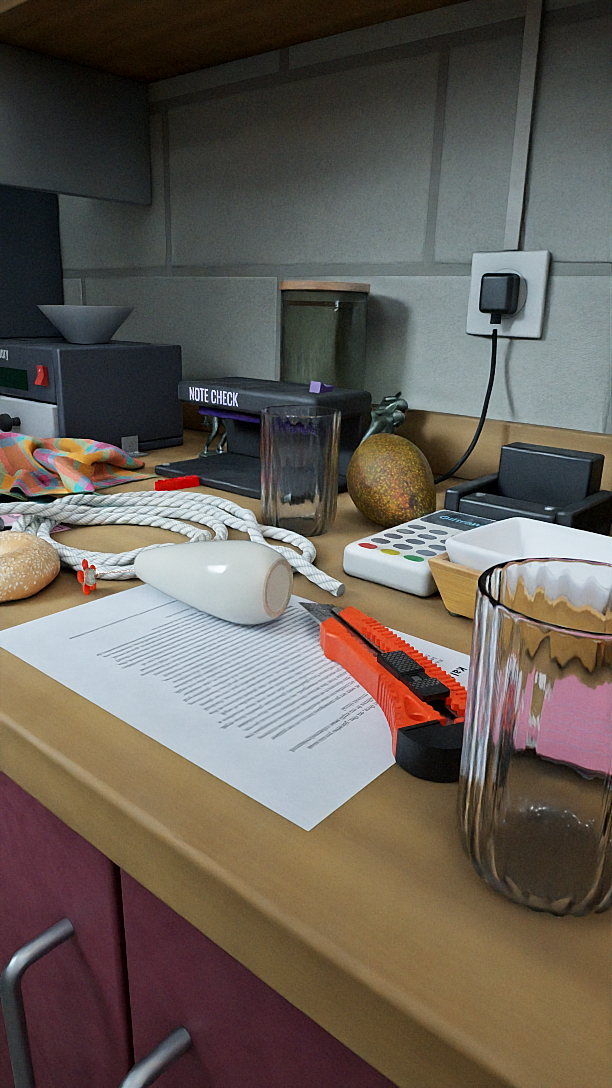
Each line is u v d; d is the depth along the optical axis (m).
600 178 0.677
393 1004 0.200
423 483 0.604
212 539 0.587
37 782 0.319
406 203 0.812
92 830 0.294
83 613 0.440
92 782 0.288
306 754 0.308
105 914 0.339
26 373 0.855
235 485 0.726
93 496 0.647
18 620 0.429
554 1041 0.187
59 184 0.955
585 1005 0.198
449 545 0.439
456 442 0.815
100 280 1.192
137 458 0.884
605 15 0.644
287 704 0.346
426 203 0.797
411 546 0.506
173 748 0.309
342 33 0.814
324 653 0.394
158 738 0.316
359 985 0.208
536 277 0.725
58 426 0.840
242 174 0.953
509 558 0.410
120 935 0.340
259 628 0.427
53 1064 0.435
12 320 1.202
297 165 0.894
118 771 0.293
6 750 0.333
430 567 0.446
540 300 0.728
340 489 0.741
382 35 0.784
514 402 0.782
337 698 0.353
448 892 0.236
